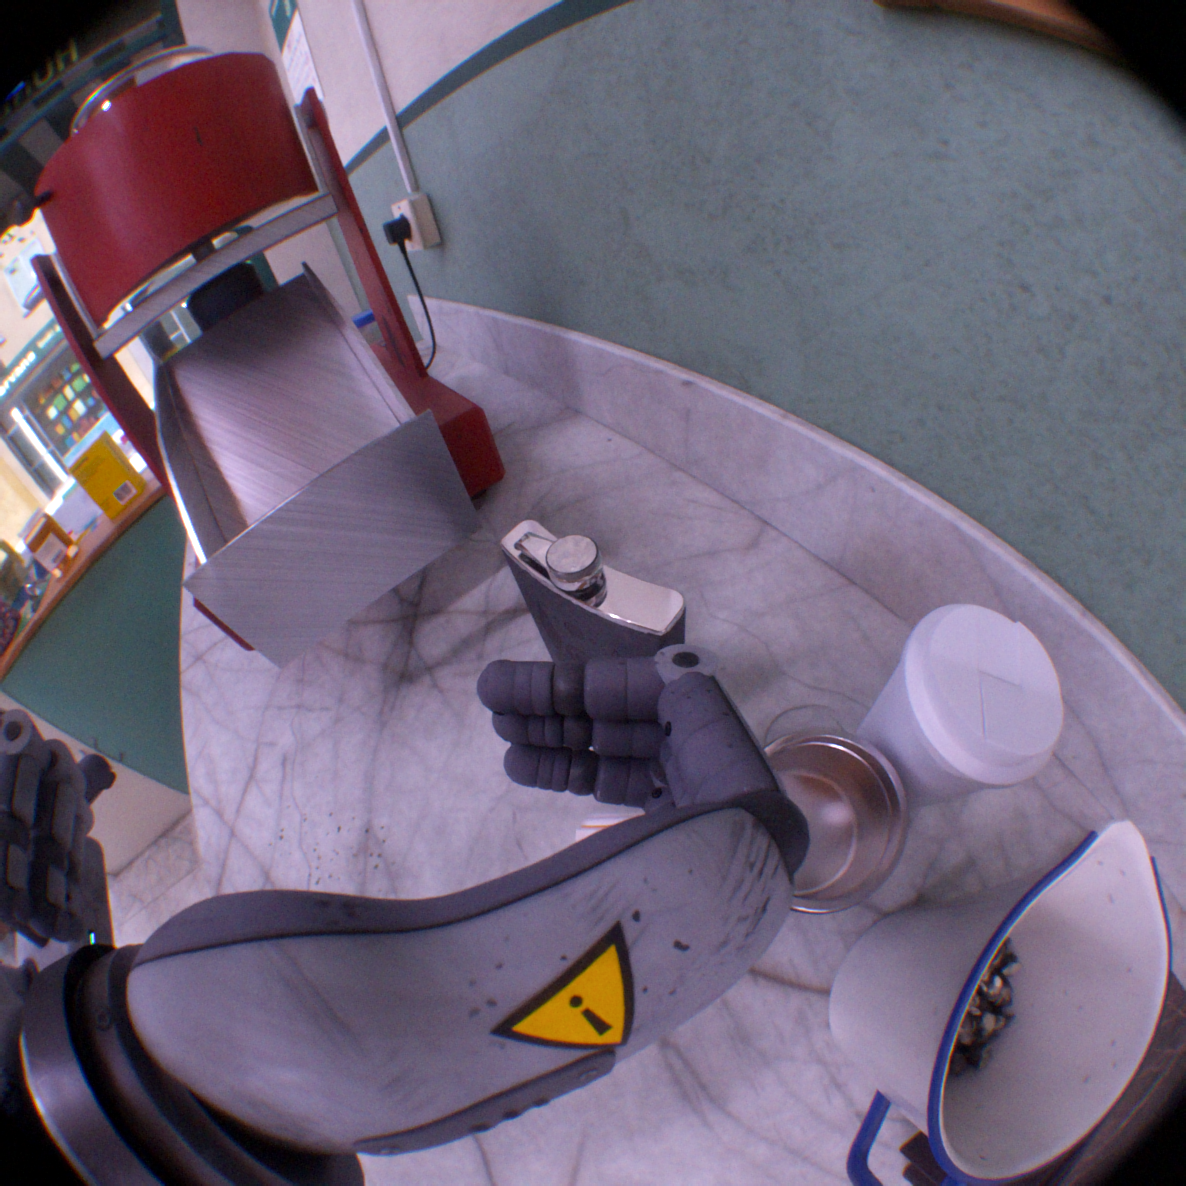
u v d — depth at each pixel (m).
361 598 0.261
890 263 0.156
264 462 0.261
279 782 0.281
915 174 0.110
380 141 0.410
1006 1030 0.092
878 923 0.172
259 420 0.263
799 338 0.235
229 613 0.204
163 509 0.652
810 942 0.182
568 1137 0.133
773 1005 0.165
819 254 0.184
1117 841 0.073
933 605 0.247
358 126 0.415
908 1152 0.078
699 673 0.107
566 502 0.403
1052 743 0.115
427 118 0.314
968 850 0.185
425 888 0.230
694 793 0.083
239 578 0.199
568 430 0.475
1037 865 0.162
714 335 0.289
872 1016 0.110
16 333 3.156
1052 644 0.174
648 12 0.111
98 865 0.297
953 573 0.221
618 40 0.140
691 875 0.054
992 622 0.158
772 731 0.256
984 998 0.109
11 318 2.839
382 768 0.280
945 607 0.174
